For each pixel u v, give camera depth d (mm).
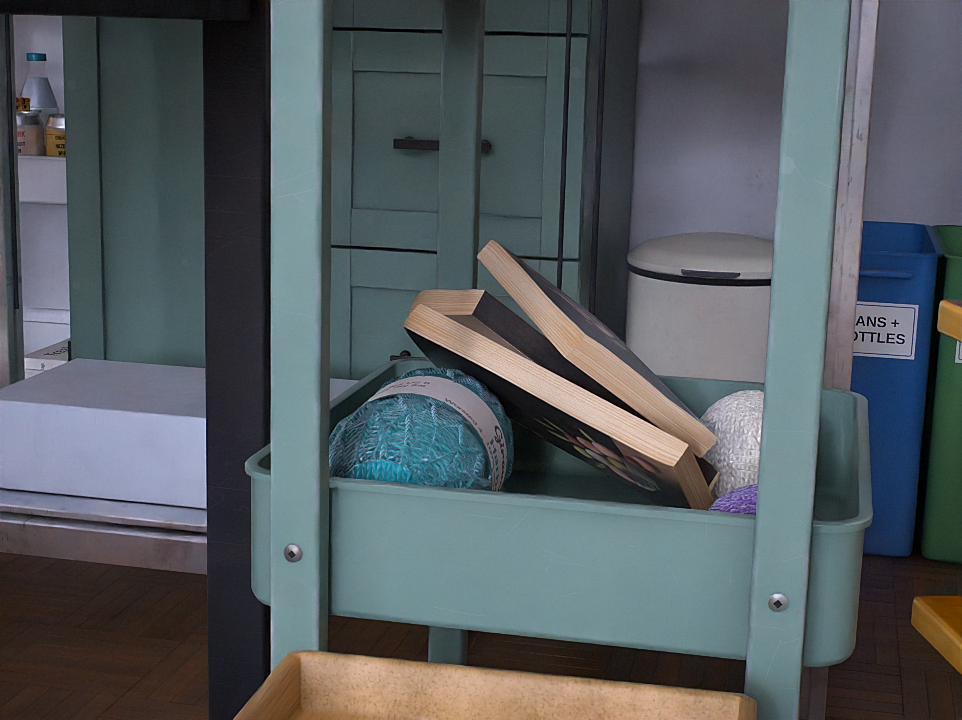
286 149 696
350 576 752
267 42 948
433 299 910
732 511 755
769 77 2445
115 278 2201
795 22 639
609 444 845
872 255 2003
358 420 799
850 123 1407
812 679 1508
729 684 1657
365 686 679
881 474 2055
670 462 814
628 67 2363
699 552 711
